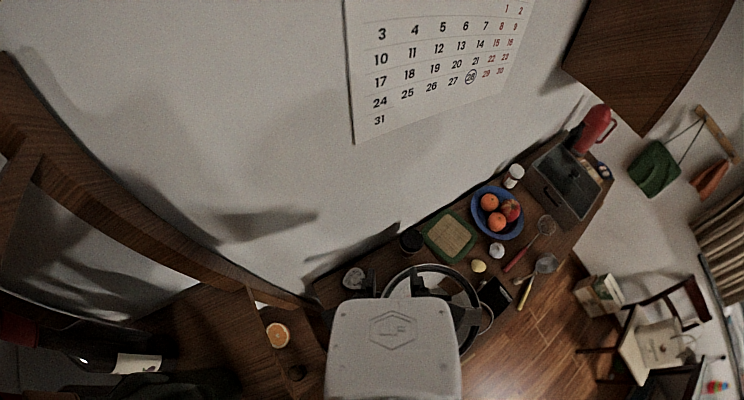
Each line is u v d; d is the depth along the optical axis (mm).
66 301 148
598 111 701
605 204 1049
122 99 104
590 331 1115
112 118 106
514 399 963
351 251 622
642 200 783
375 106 262
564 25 302
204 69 135
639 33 189
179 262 208
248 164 233
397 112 289
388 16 175
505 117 489
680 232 555
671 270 621
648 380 637
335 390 112
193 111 154
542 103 556
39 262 91
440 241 679
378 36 189
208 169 205
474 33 235
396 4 168
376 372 121
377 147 334
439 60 249
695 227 432
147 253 168
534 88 452
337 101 235
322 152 284
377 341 147
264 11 128
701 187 388
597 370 935
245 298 330
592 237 1210
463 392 1036
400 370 121
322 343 851
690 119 384
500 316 557
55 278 119
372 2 157
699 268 423
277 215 331
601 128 724
